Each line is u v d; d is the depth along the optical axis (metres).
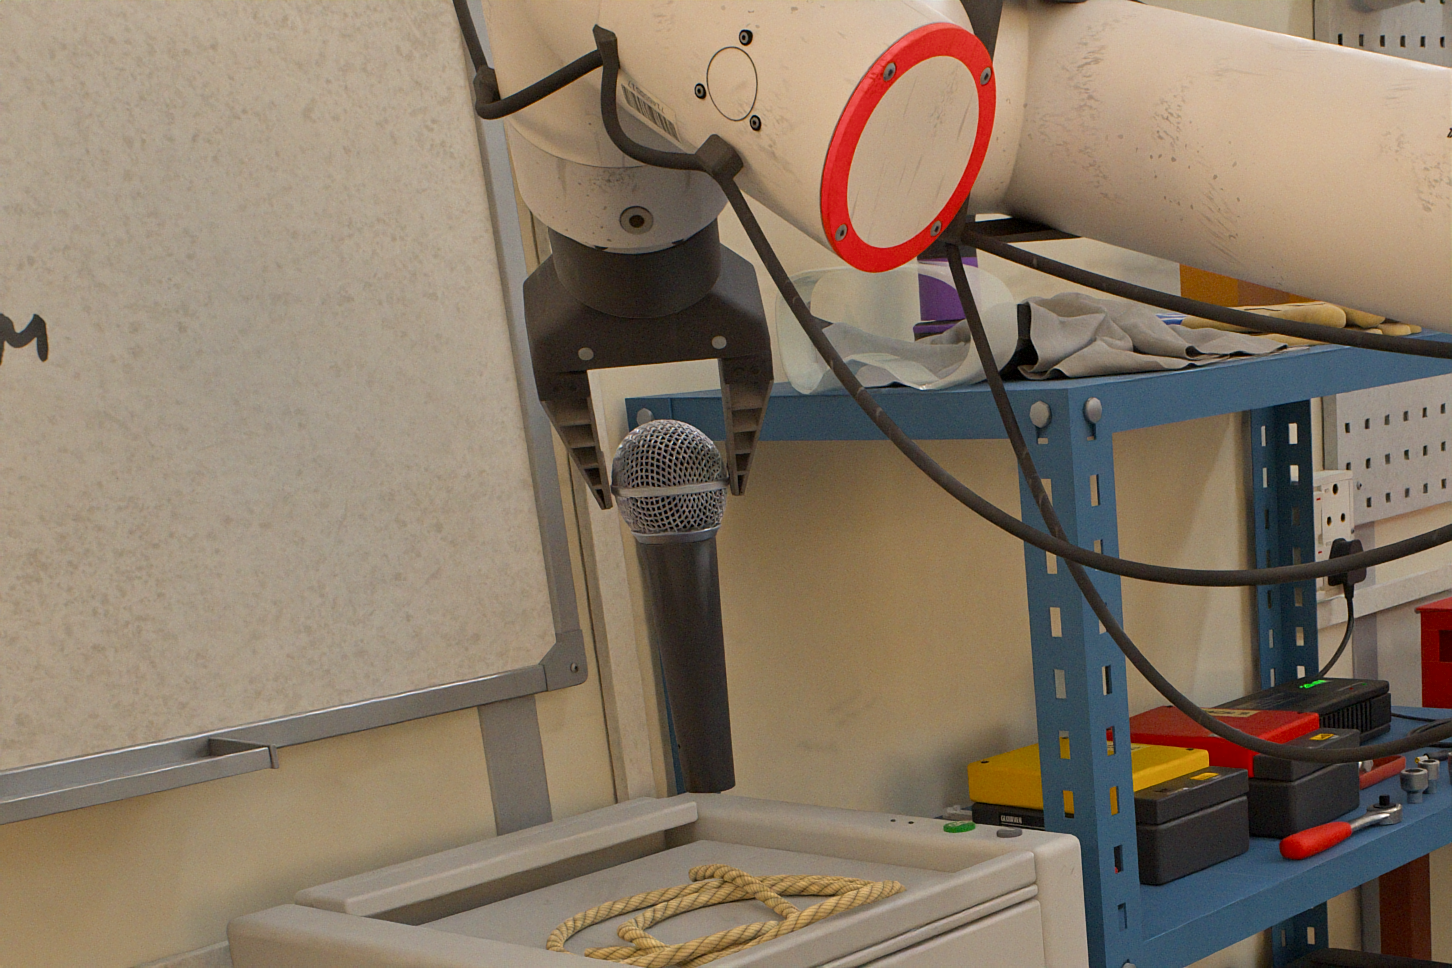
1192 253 0.804
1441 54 2.351
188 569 1.357
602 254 0.877
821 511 1.768
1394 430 2.377
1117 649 1.431
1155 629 2.127
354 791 1.475
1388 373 1.646
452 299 1.475
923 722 1.889
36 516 1.288
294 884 1.450
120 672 1.333
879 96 0.731
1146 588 2.108
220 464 1.366
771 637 1.742
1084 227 0.827
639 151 0.760
